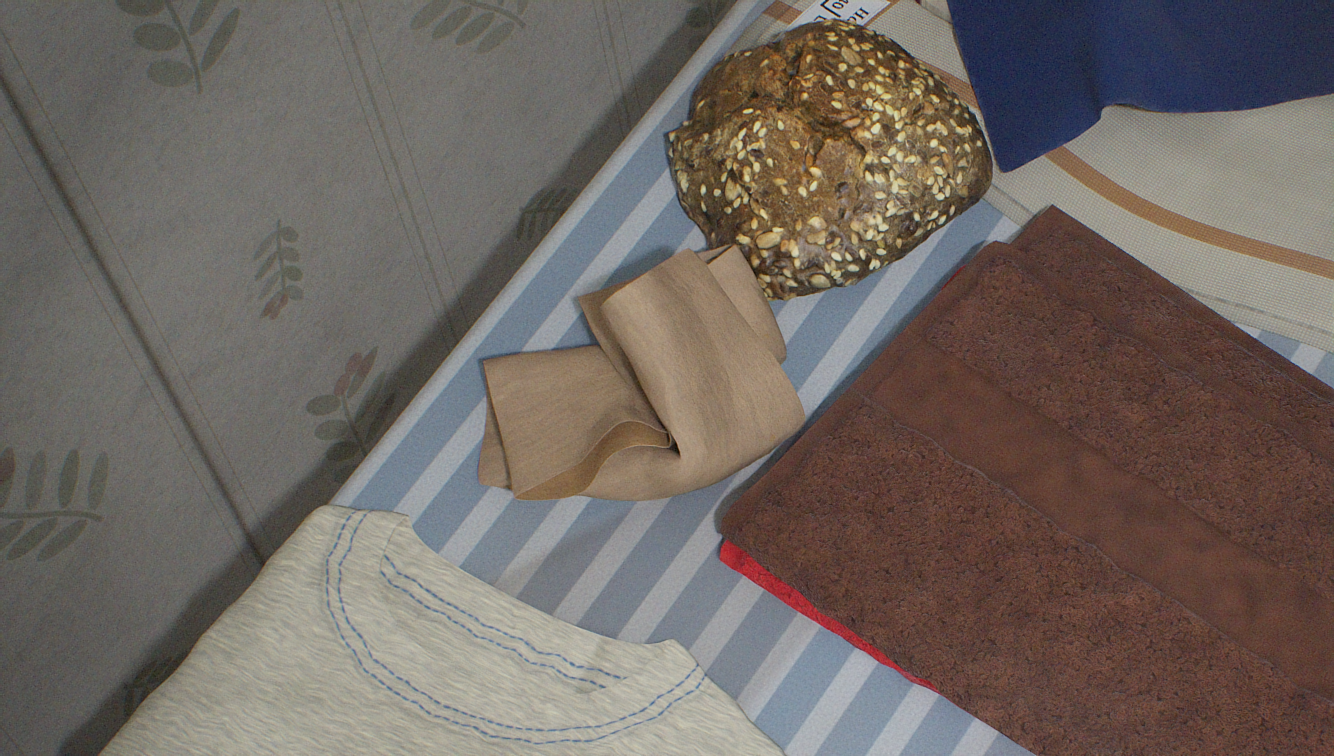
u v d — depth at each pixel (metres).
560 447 0.895
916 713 0.875
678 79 1.009
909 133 0.943
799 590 0.888
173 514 0.997
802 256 0.938
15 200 0.831
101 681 1.007
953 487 0.897
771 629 0.892
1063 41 0.974
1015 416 0.909
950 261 0.961
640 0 1.134
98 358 0.909
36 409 0.891
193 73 0.881
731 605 0.898
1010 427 0.907
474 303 1.129
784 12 1.019
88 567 0.963
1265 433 0.902
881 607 0.874
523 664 0.888
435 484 0.926
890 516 0.893
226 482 1.020
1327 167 0.973
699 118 0.978
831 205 0.936
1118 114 0.989
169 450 0.974
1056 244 0.951
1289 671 0.858
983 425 0.908
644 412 0.889
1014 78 0.987
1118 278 0.942
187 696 0.884
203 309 0.951
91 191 0.862
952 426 0.908
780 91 0.954
